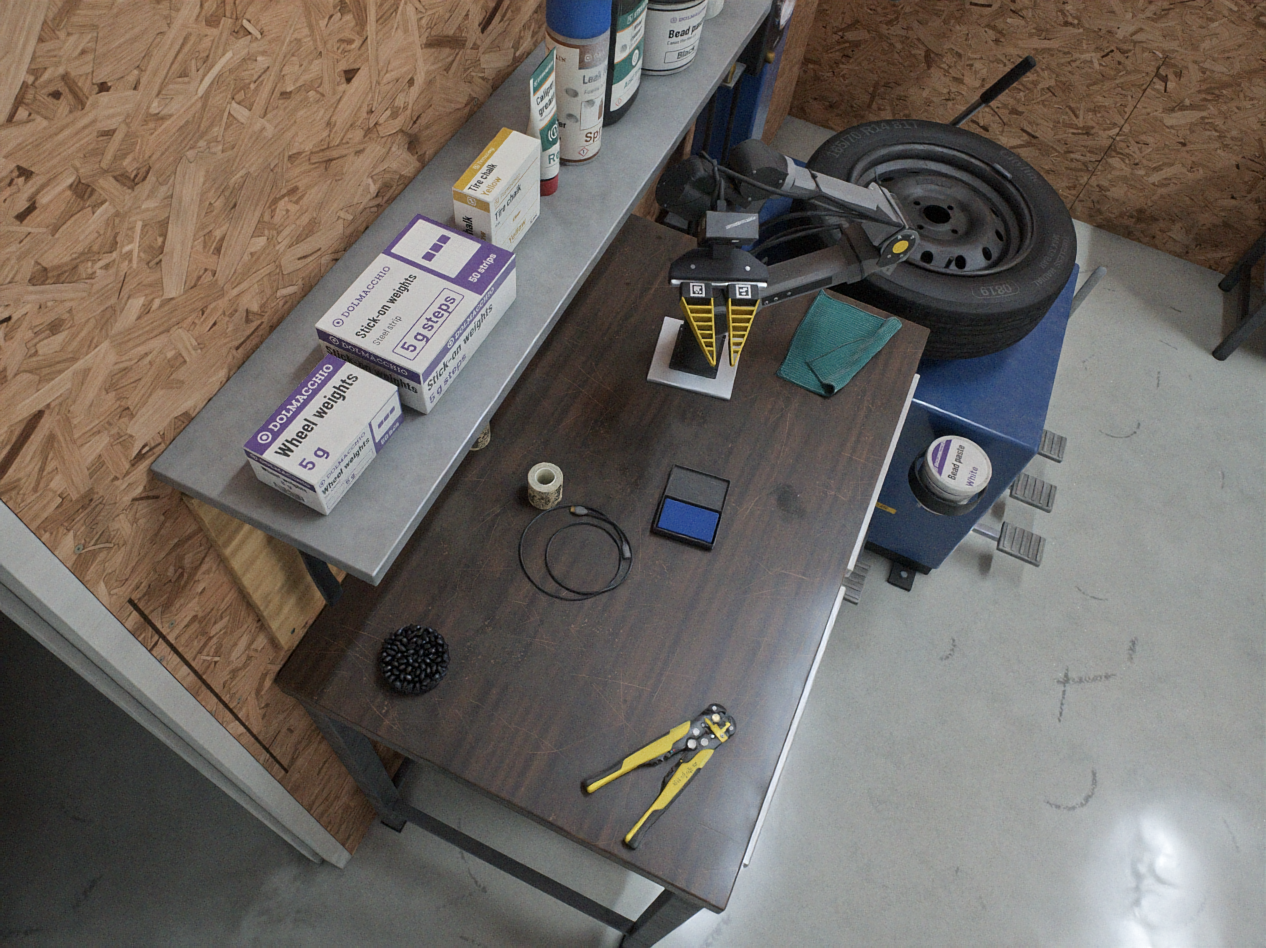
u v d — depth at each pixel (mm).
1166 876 1945
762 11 1197
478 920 1783
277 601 1030
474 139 1003
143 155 610
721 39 1153
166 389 730
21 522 640
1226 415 2690
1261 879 1958
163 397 730
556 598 1229
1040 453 2393
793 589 1269
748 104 1753
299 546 730
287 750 1279
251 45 663
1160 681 2197
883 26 2896
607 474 1344
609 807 1088
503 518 1289
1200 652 2250
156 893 1755
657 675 1183
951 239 1805
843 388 1475
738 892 1855
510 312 870
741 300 1160
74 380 634
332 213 850
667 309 1534
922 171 1925
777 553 1298
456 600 1215
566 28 859
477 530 1274
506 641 1190
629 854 1061
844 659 2156
